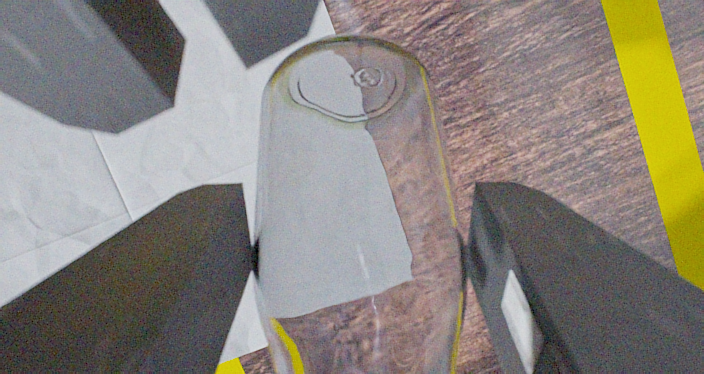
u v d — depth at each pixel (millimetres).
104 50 54
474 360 261
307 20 57
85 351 60
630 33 239
